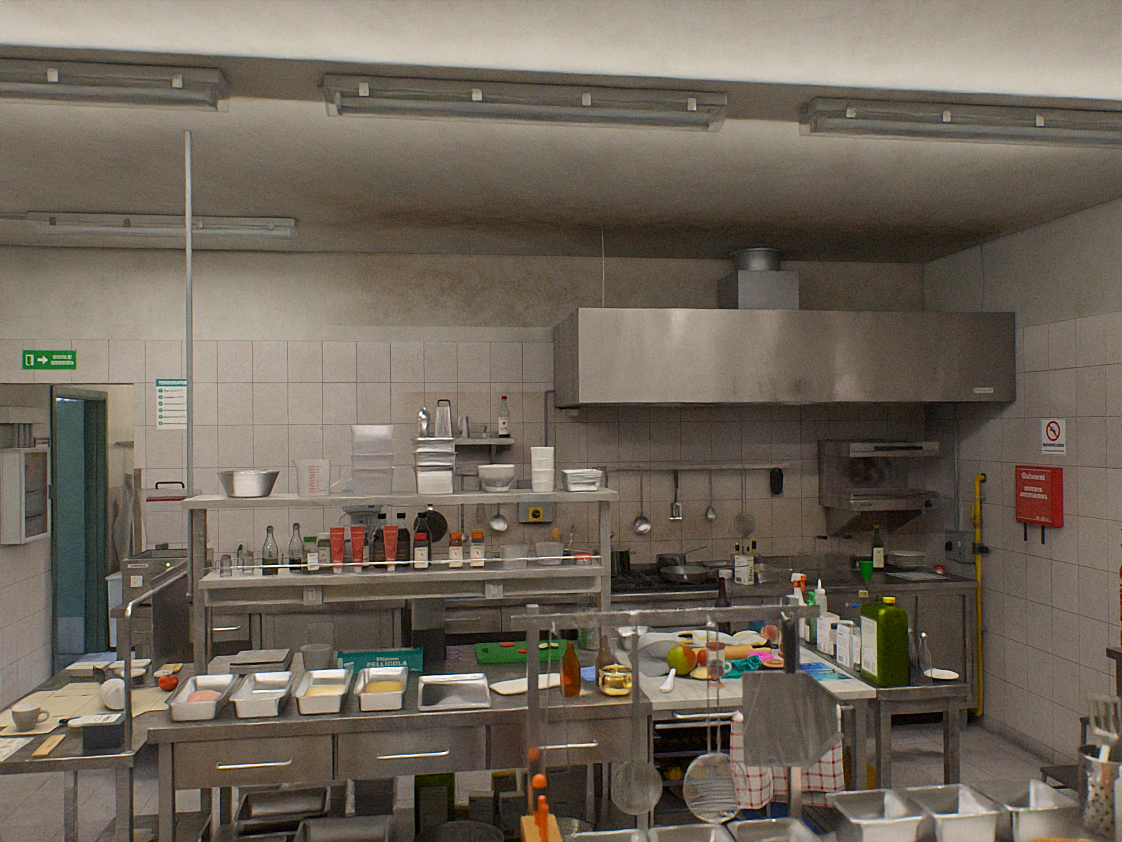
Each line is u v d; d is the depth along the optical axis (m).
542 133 3.289
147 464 5.281
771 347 4.853
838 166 3.740
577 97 2.825
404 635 5.425
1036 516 4.810
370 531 5.169
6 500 5.630
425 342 5.522
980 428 5.397
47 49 2.532
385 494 3.295
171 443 5.301
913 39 2.515
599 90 2.835
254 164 3.642
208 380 5.334
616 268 5.701
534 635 1.957
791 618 1.957
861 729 3.137
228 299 5.354
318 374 5.427
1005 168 3.790
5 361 5.171
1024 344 4.993
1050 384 4.786
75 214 4.410
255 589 3.222
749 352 4.835
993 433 5.273
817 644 3.667
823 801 3.078
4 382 5.170
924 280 5.993
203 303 5.333
